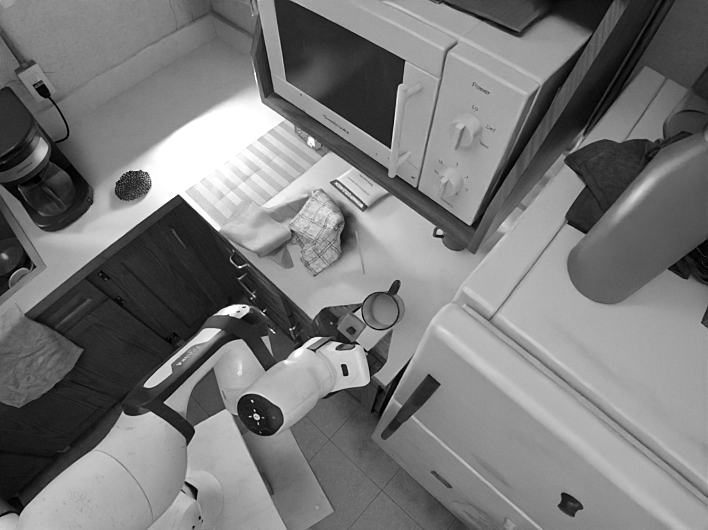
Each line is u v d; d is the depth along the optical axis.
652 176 0.285
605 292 0.380
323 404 1.804
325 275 1.095
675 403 0.354
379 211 1.195
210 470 0.990
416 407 0.512
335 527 1.569
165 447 0.443
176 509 0.632
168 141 1.325
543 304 0.403
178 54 1.526
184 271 1.525
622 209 0.323
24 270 1.198
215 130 1.348
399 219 1.182
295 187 1.234
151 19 1.372
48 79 1.229
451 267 1.110
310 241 1.129
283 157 1.290
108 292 1.296
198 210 1.192
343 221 1.136
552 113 0.472
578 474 0.375
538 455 0.418
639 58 0.627
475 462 0.642
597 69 0.482
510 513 0.732
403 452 1.201
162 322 1.638
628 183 0.449
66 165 1.223
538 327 0.391
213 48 1.570
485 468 0.623
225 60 1.531
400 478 1.660
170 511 0.626
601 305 0.403
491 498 0.757
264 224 1.149
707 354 0.376
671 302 0.404
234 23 1.484
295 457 1.685
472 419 0.496
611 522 0.398
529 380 0.369
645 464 0.331
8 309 1.026
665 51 0.605
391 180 0.717
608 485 0.343
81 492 0.362
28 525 0.328
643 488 0.322
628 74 0.657
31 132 0.930
